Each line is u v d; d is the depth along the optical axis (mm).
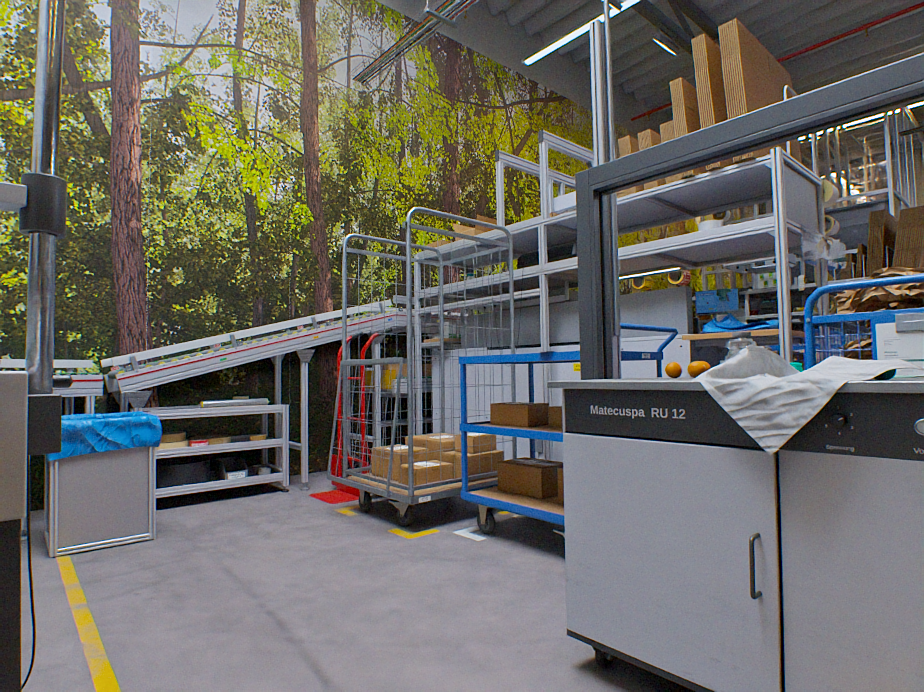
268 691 1386
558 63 7004
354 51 4974
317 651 1590
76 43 3543
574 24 6434
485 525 2746
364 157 4998
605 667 1466
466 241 3921
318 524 2961
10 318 3265
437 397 4348
